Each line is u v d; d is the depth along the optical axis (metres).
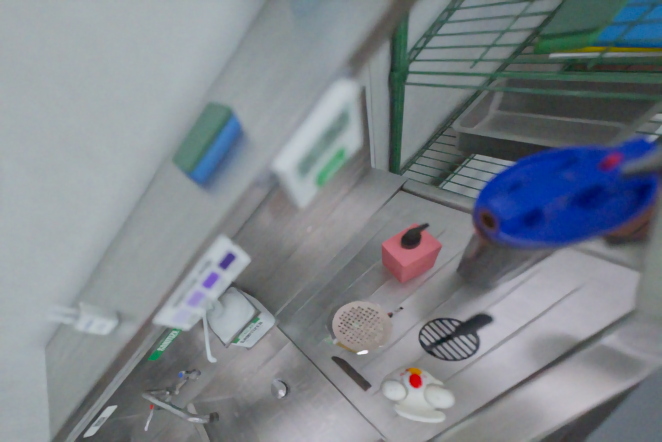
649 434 0.664
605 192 0.255
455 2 0.500
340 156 0.237
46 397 0.675
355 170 0.673
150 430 0.996
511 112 0.681
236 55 0.358
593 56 0.610
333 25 0.254
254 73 0.319
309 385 0.927
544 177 0.307
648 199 0.248
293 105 0.260
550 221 0.294
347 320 0.582
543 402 0.416
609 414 0.709
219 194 0.300
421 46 0.530
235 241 0.623
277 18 0.318
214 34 0.343
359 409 0.585
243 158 0.289
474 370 0.484
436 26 0.525
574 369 0.405
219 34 0.345
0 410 0.617
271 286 0.810
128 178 0.410
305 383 0.938
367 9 0.232
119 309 0.383
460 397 0.487
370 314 0.570
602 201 0.265
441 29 0.537
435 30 0.531
